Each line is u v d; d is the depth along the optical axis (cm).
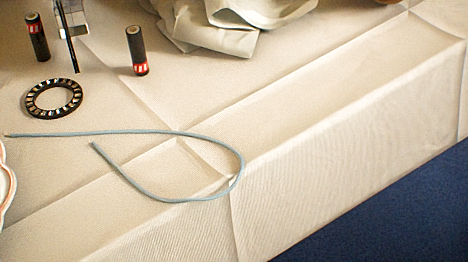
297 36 91.1
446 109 91.7
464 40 86.9
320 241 107.8
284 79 86.8
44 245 75.2
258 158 78.7
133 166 80.7
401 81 84.3
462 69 89.4
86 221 76.6
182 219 77.0
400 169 92.4
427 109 89.8
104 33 94.4
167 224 76.1
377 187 91.7
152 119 84.7
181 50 91.3
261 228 84.3
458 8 91.7
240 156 79.1
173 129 83.5
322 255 106.3
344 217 109.9
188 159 80.6
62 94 88.3
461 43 86.6
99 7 97.6
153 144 82.4
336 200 88.8
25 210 78.3
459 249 105.4
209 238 80.8
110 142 83.1
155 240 76.5
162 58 90.7
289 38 91.0
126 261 75.8
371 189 91.3
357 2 94.1
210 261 82.5
